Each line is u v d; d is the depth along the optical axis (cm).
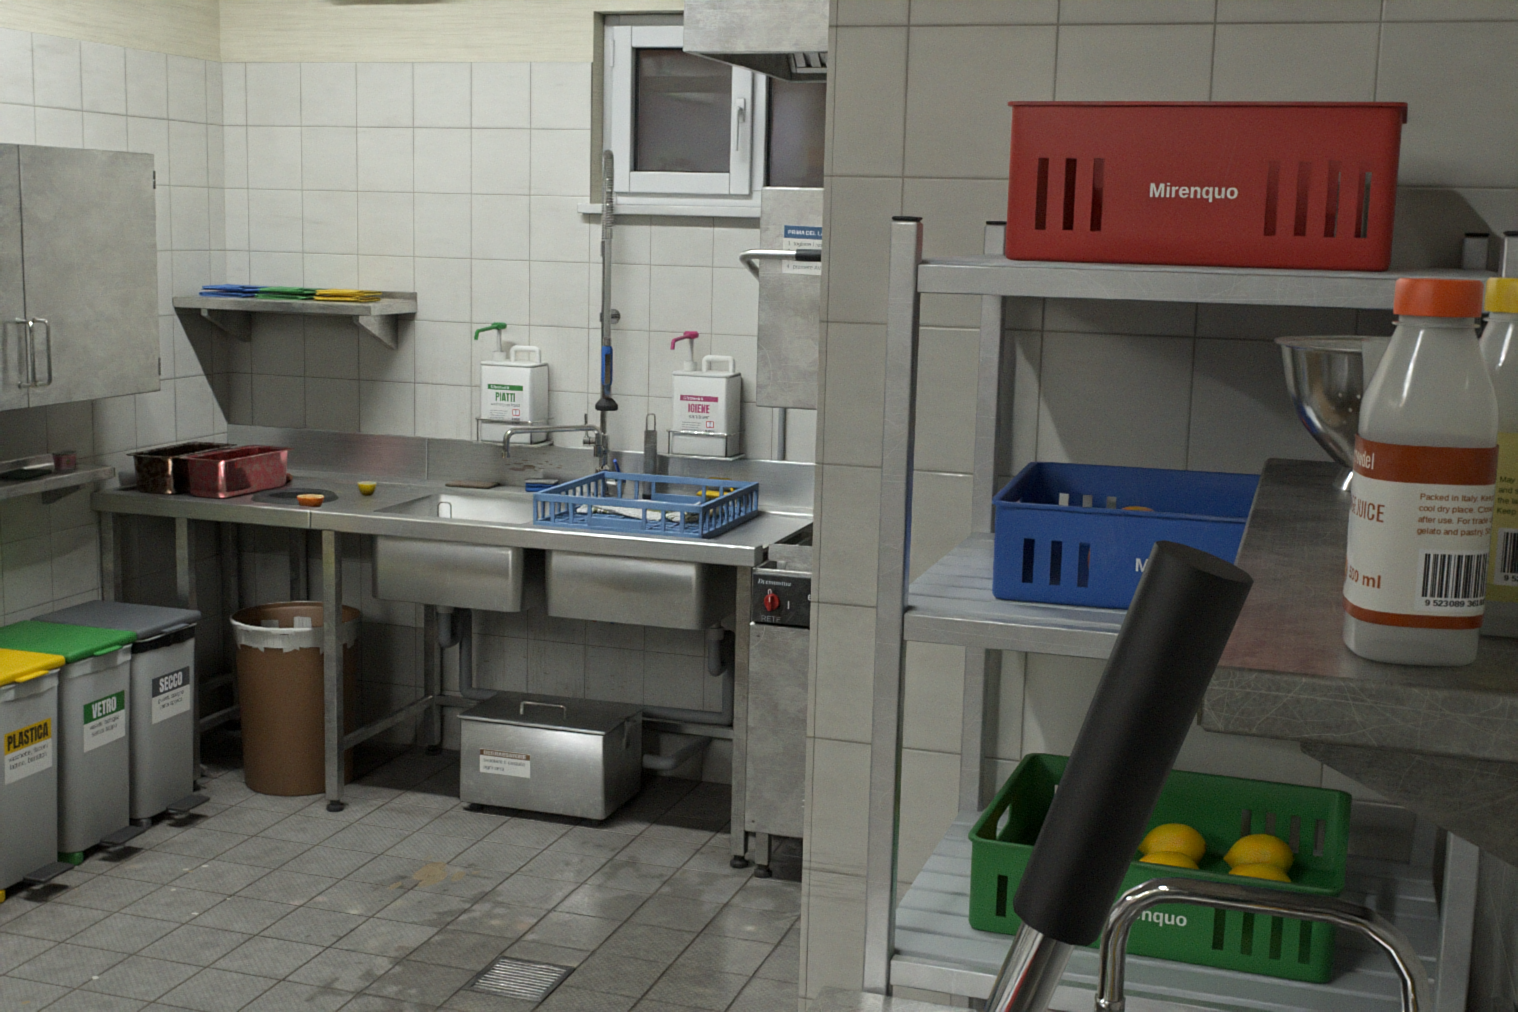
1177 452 236.2
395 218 562.7
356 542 583.6
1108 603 192.5
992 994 47.7
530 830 509.3
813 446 531.6
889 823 193.3
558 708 529.4
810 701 256.9
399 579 513.3
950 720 250.9
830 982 262.2
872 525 250.4
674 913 451.1
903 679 192.3
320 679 529.1
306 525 506.2
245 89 572.3
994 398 236.7
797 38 423.3
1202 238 187.2
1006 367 241.5
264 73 569.4
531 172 546.5
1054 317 238.6
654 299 540.2
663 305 539.6
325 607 511.6
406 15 553.0
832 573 253.2
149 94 540.0
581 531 483.2
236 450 553.8
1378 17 221.3
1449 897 176.5
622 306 543.7
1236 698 88.8
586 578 495.3
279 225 575.5
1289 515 137.9
